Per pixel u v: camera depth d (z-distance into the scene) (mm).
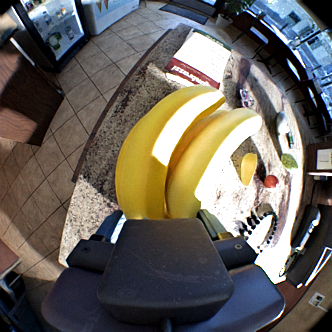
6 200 846
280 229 254
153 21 1104
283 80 1517
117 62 1056
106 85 1047
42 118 822
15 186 884
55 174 983
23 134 668
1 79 239
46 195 964
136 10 1057
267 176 224
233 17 1043
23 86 453
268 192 238
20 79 392
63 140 994
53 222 972
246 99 215
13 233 847
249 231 222
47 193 966
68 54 823
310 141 292
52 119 965
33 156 935
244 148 224
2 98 325
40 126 840
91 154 183
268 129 238
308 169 268
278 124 213
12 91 381
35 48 459
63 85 970
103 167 186
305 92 1472
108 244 60
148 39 1100
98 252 53
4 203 835
